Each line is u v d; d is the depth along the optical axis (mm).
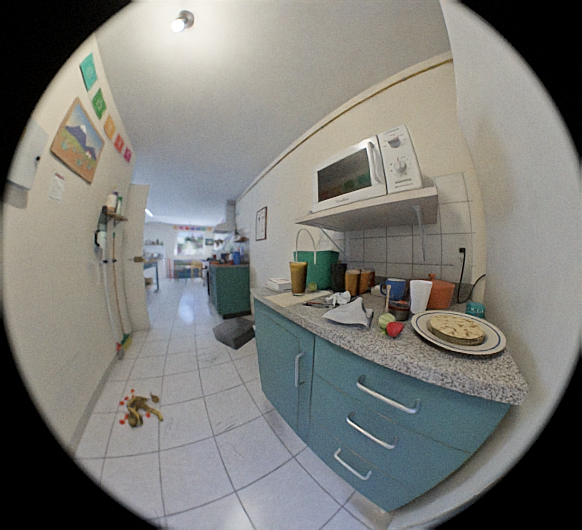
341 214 555
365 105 730
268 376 690
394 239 708
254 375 1056
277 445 463
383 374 238
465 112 218
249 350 1428
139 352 924
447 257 490
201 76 519
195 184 2237
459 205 428
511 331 123
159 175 1667
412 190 320
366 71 533
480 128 178
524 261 113
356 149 477
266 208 1903
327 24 261
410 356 199
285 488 226
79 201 383
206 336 1580
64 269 293
